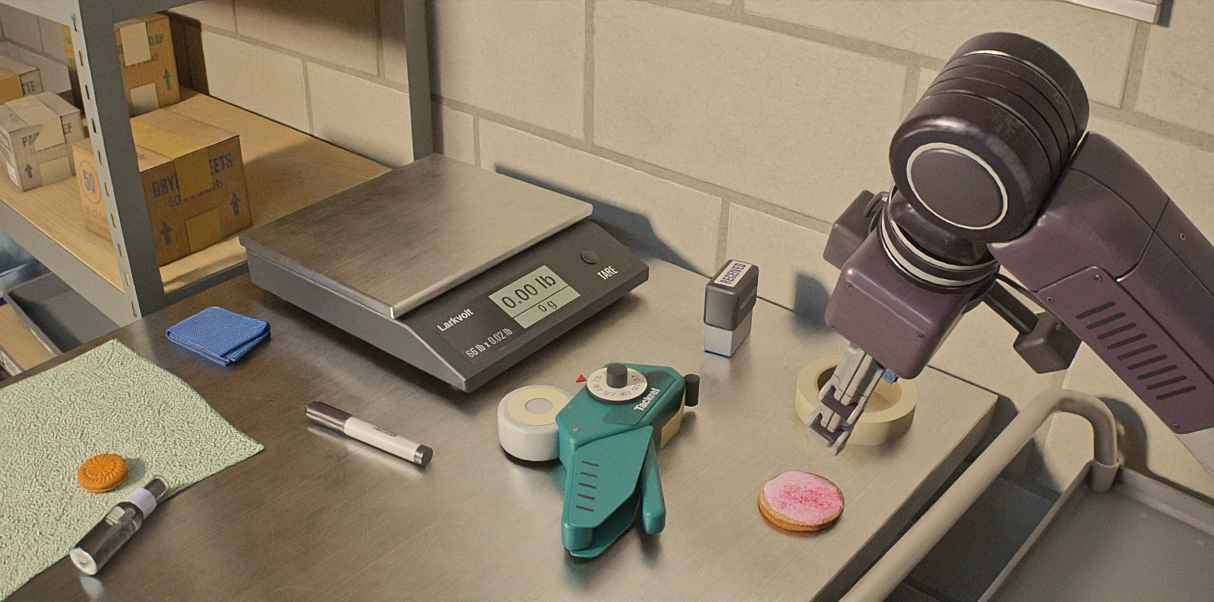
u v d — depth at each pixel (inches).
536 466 35.13
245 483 33.87
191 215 48.98
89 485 32.70
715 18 41.72
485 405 38.09
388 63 56.86
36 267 78.84
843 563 31.31
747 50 41.27
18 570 29.60
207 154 48.55
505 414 35.12
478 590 30.11
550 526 32.58
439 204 45.89
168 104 68.73
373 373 39.70
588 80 47.67
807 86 40.12
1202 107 30.49
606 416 34.83
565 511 31.22
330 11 58.46
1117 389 36.31
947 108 15.98
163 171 46.83
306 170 58.72
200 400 37.71
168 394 38.03
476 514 32.98
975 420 37.74
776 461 35.58
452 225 44.08
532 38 48.89
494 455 35.59
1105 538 33.82
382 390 38.75
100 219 50.31
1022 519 41.32
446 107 55.06
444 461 35.24
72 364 39.57
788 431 37.06
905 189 17.53
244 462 34.82
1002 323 38.58
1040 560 32.97
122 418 36.66
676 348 41.66
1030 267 17.22
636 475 32.52
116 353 40.35
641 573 30.88
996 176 15.87
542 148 51.40
